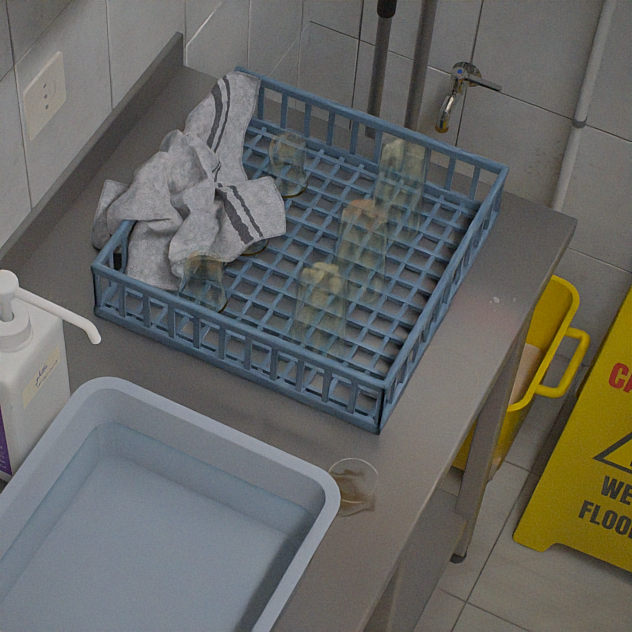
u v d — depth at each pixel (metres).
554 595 2.857
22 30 1.872
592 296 3.001
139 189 2.036
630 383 2.628
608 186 2.779
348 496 1.918
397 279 2.104
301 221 2.159
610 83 2.612
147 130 2.263
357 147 2.255
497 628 2.815
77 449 1.837
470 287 2.113
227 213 2.063
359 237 2.158
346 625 1.818
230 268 2.107
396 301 2.088
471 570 2.882
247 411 1.987
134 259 2.070
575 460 2.759
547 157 2.798
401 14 2.718
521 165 2.842
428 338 2.039
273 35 2.686
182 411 1.803
